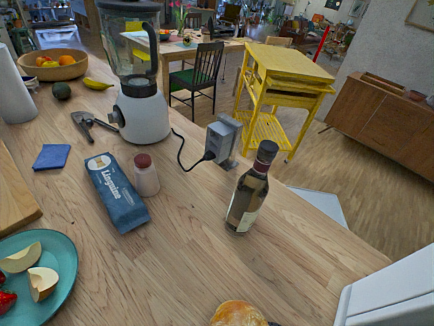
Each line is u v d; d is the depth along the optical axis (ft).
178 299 1.151
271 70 4.499
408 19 5.895
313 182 6.451
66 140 1.968
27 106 2.043
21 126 2.023
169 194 1.684
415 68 6.388
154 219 1.500
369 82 6.615
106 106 2.514
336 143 8.419
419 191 6.941
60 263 1.161
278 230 1.583
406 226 5.653
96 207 1.496
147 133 1.965
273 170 6.588
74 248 1.199
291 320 1.147
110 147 1.986
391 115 6.473
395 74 6.863
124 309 1.073
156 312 1.088
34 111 2.147
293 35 19.986
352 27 31.394
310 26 22.614
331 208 3.935
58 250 1.206
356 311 1.064
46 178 1.609
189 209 1.607
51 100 2.452
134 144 2.069
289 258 1.428
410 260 0.905
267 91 5.943
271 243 1.495
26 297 1.008
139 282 1.184
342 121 7.684
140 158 1.433
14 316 0.936
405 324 0.792
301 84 4.974
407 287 0.828
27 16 14.654
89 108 2.431
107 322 1.017
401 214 5.978
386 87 6.356
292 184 6.246
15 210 1.297
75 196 1.534
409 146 6.490
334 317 1.182
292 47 22.163
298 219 1.686
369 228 5.422
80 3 14.052
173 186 1.750
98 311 1.045
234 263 1.351
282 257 1.427
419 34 5.906
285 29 20.239
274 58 5.250
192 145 2.190
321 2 32.584
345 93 7.160
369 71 7.381
